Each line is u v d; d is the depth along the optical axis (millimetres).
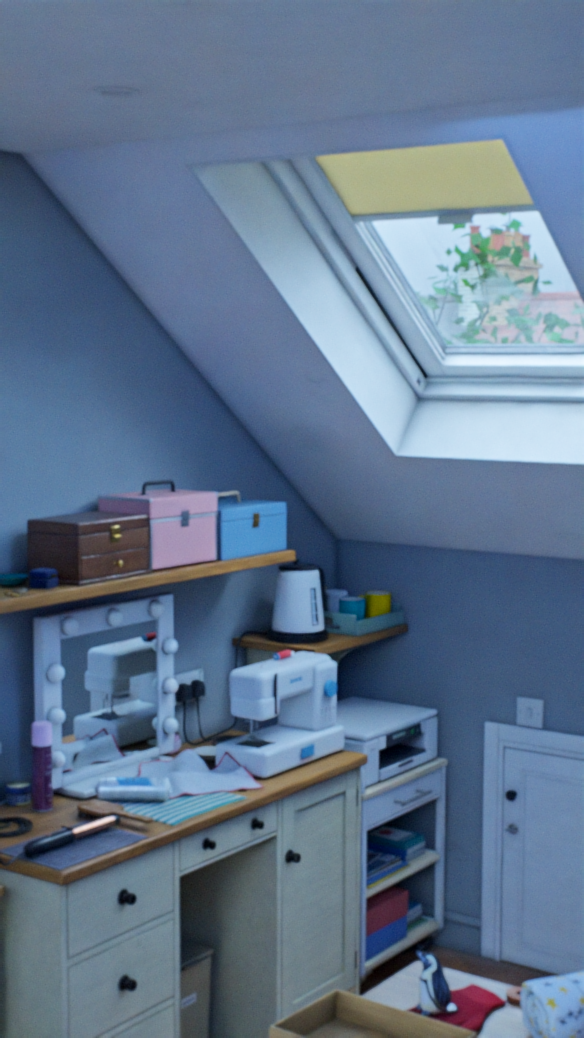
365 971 4346
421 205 3678
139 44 2388
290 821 3911
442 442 4195
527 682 4524
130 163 3508
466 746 4664
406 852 4596
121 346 3976
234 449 4407
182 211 3599
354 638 4456
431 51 2432
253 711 3923
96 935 3314
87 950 3294
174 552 3866
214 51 2439
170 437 4164
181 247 3736
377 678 4835
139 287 3975
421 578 4710
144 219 3688
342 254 3922
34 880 3253
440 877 4679
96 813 3536
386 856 4553
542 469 4027
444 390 4271
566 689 4451
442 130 3021
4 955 3328
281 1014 3934
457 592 4639
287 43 2376
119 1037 3399
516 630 4531
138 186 3576
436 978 2182
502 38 2333
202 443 4282
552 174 3015
